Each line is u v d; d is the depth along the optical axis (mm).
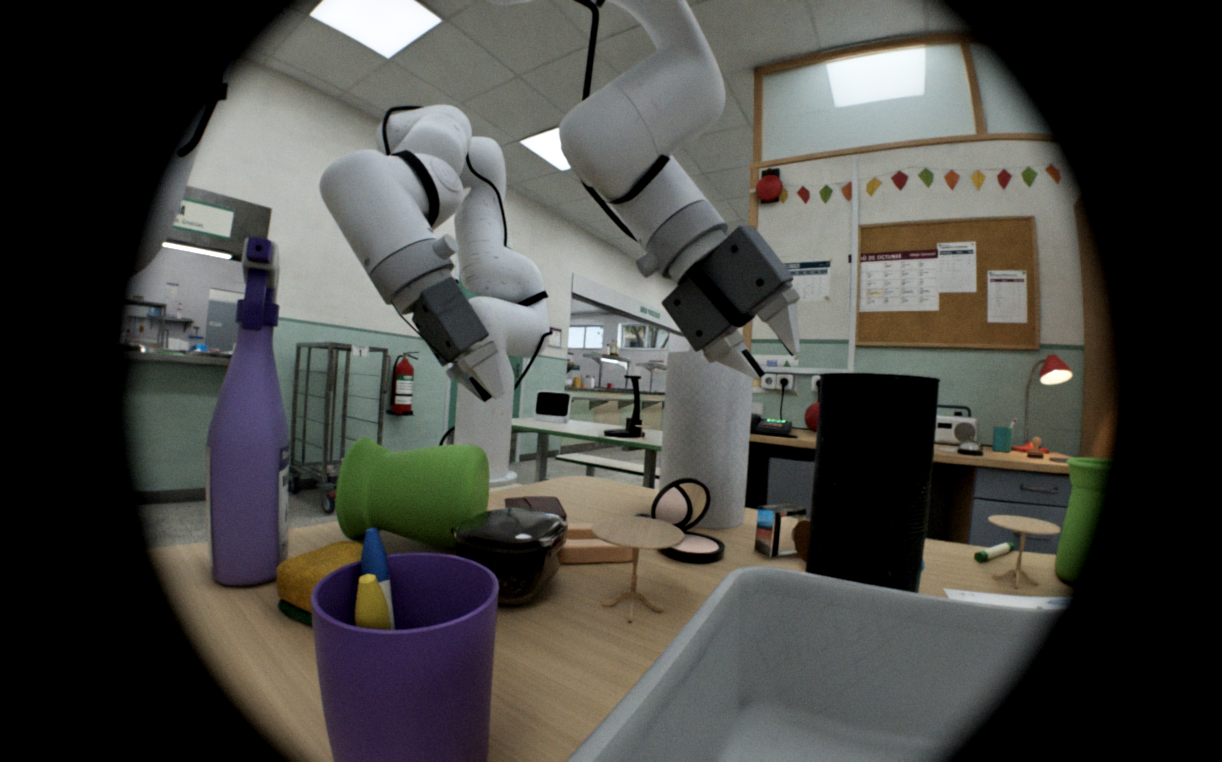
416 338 3720
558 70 2683
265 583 311
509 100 3024
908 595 205
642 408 7214
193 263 6248
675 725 145
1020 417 1757
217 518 290
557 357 5323
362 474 403
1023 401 1753
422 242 389
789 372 2303
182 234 2221
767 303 368
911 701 194
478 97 2992
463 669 156
